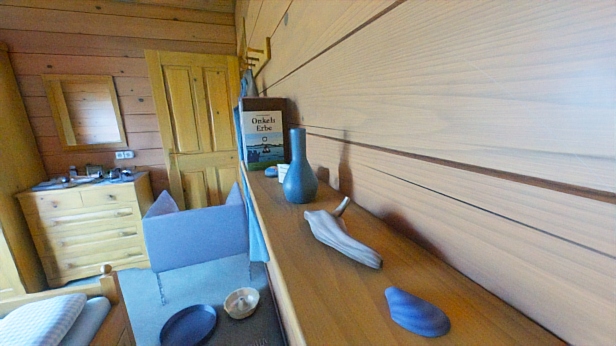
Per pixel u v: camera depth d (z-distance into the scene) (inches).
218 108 95.72
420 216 10.70
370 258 9.06
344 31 15.22
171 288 76.51
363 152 14.66
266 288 75.24
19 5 73.38
